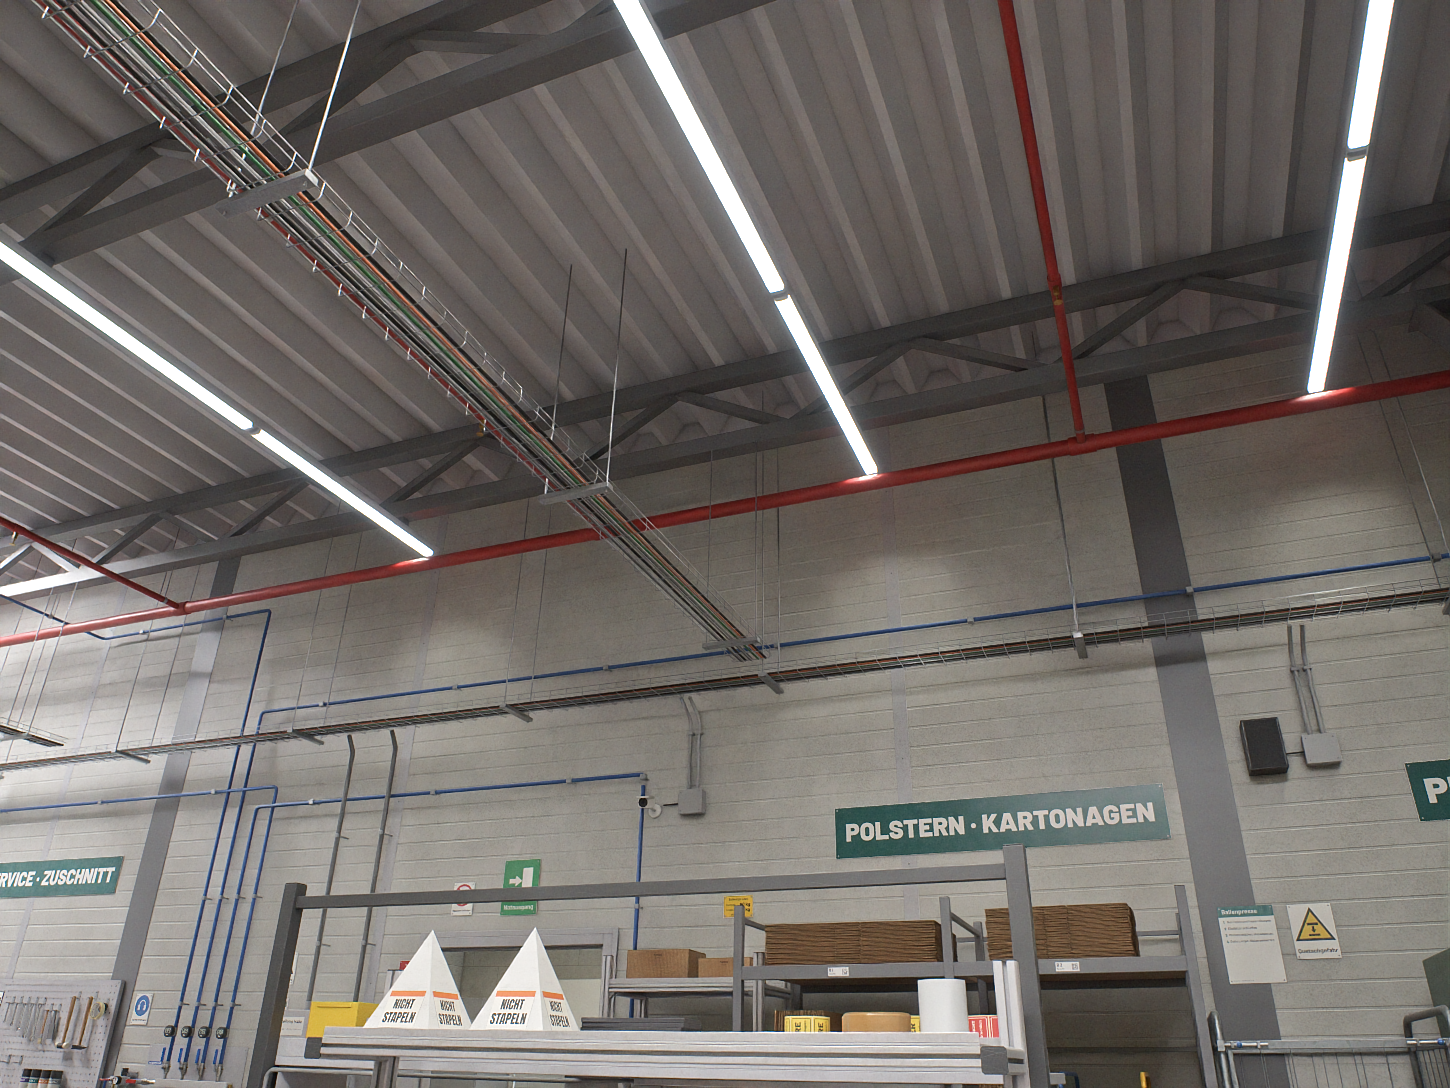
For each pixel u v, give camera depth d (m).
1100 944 3.614
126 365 5.929
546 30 3.976
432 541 6.821
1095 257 5.039
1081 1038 4.181
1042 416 5.501
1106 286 4.937
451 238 4.905
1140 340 5.389
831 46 4.027
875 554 5.522
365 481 6.910
